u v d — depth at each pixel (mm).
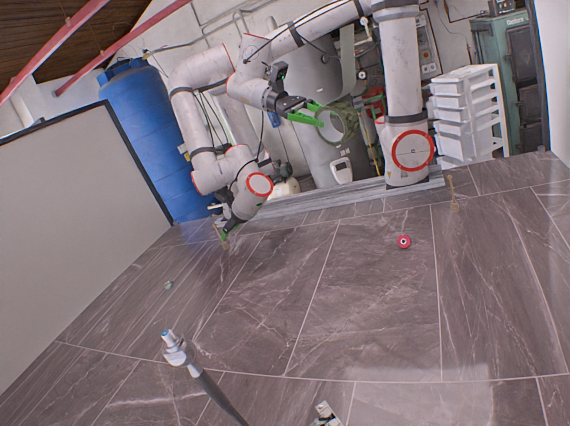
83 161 1244
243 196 874
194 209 3961
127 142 1443
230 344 708
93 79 4268
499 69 2123
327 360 576
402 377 488
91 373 772
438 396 434
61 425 623
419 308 602
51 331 1005
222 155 3855
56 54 3284
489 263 625
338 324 647
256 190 849
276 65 747
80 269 1160
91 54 3884
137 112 3423
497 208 771
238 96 856
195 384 632
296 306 746
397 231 861
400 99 781
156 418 577
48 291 1028
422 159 827
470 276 618
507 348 450
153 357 756
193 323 829
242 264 1017
